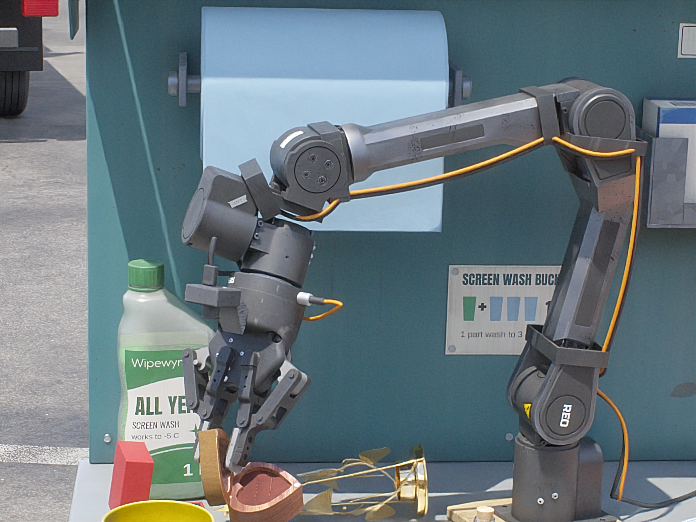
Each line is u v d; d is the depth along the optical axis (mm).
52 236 7159
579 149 1649
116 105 1850
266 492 1593
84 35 14045
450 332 1937
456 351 1943
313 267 1909
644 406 1979
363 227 1727
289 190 1601
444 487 1899
